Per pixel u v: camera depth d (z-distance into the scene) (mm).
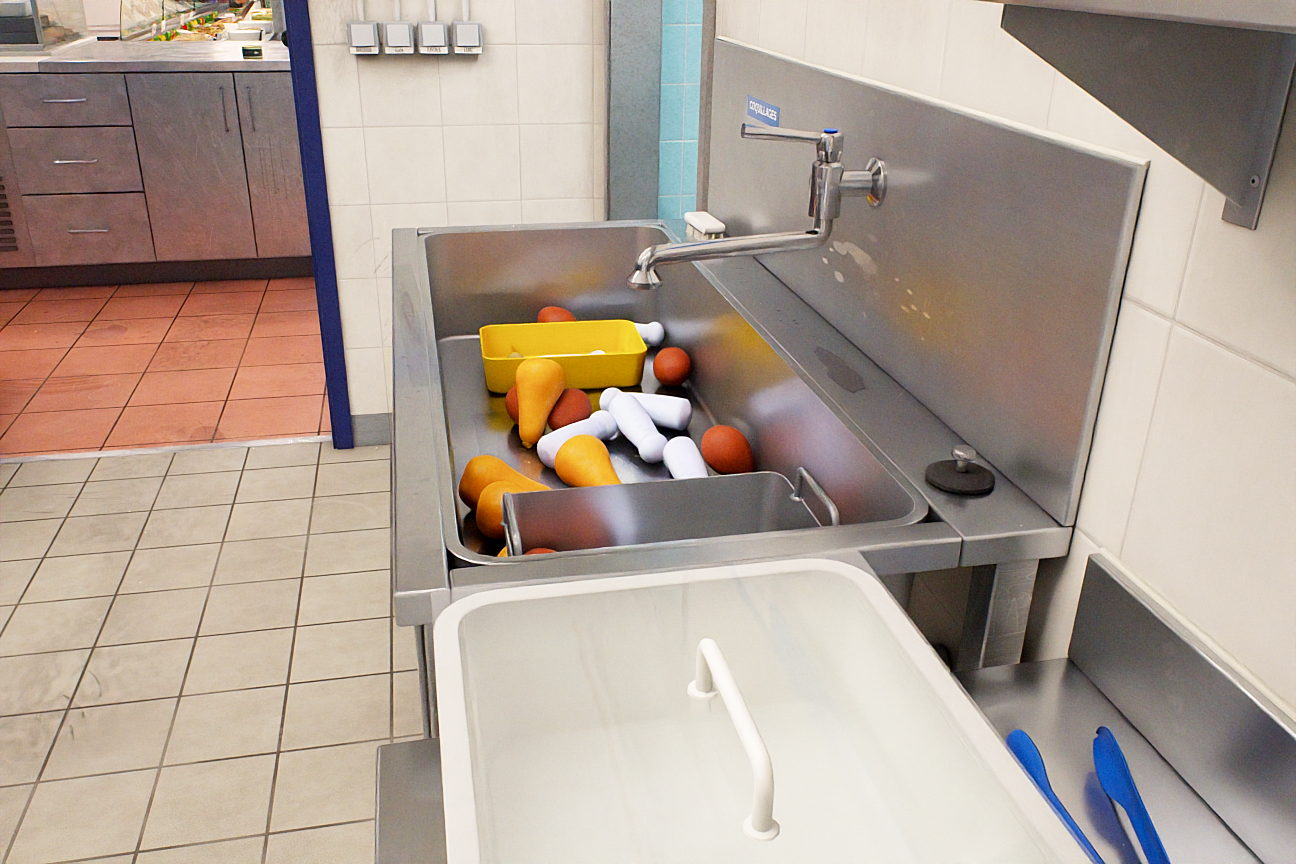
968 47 1019
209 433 3189
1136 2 456
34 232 4324
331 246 2866
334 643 2248
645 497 1125
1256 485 703
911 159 1125
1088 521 887
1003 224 959
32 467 2967
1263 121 672
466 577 817
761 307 1441
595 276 1870
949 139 1043
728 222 1790
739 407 1437
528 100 2833
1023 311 938
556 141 2891
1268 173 673
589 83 2848
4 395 3426
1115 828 729
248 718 2028
